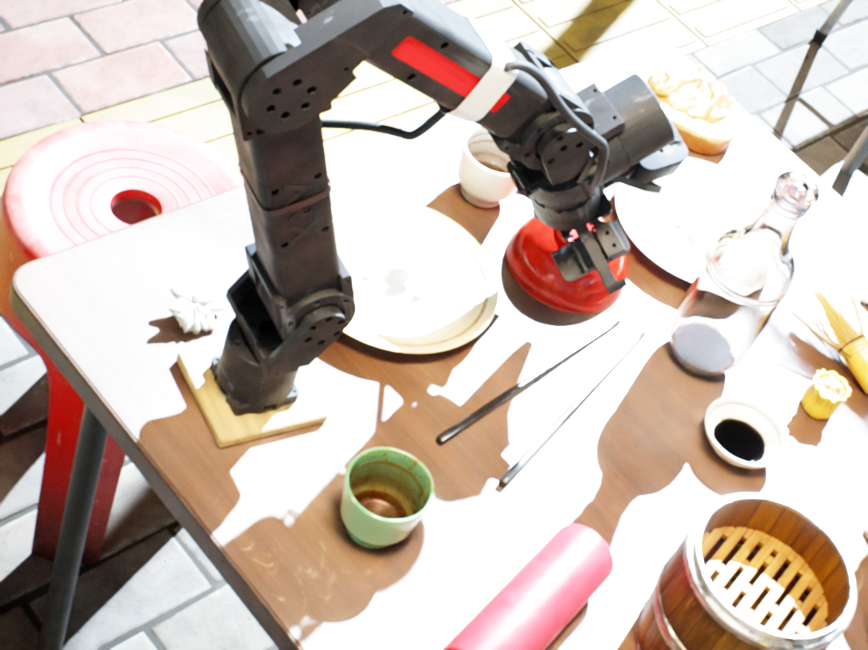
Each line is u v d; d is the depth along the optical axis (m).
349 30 0.964
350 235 1.425
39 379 2.145
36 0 2.651
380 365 1.345
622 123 1.213
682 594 1.161
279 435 1.265
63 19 2.638
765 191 1.664
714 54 3.142
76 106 2.516
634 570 1.281
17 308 1.289
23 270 1.299
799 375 1.492
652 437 1.384
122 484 2.072
